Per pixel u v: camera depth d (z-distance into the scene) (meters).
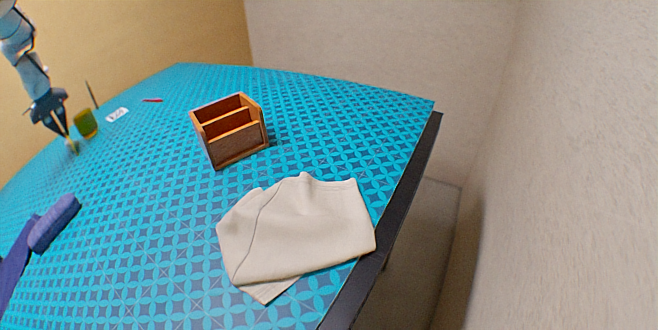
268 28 1.539
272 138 0.521
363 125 0.546
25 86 0.300
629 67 0.157
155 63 1.107
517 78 0.778
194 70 0.949
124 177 0.452
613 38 0.185
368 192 0.401
